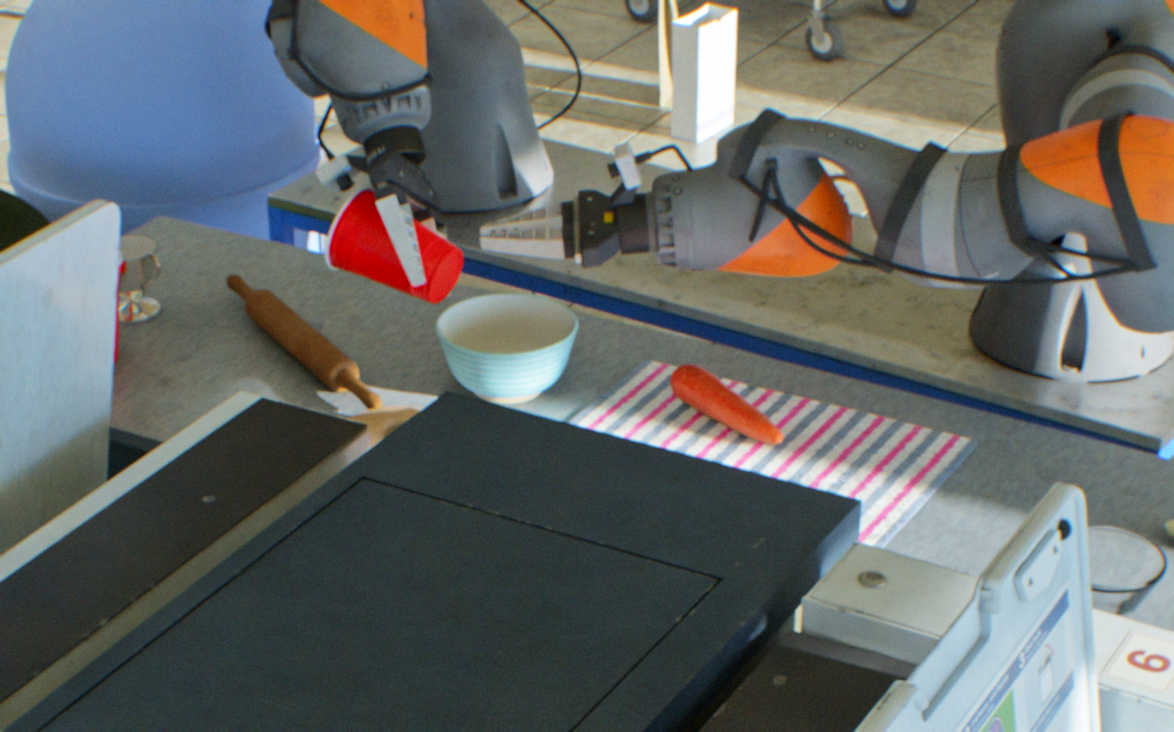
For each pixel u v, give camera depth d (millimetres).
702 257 2557
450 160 3236
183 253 2986
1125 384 2833
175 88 3439
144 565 2013
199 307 2859
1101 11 2649
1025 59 2693
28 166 3572
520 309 2695
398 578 1954
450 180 3244
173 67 3433
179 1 3447
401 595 1933
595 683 1828
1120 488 2481
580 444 2128
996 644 1610
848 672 1868
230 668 1853
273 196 3320
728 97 5714
